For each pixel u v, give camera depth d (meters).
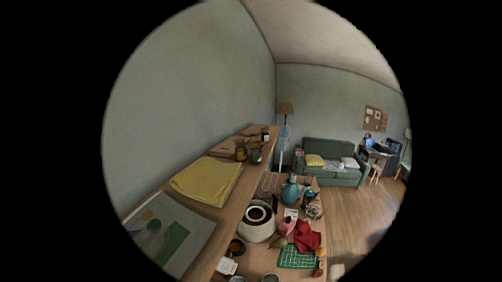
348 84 1.659
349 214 1.194
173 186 0.226
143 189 0.183
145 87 0.163
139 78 0.136
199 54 0.302
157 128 0.229
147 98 0.179
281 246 0.461
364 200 1.335
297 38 0.944
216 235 0.145
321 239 0.488
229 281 0.252
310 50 1.208
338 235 0.937
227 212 0.196
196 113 0.374
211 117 0.464
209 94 0.423
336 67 1.592
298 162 1.801
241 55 0.615
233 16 0.380
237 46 0.538
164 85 0.219
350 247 0.691
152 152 0.219
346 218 1.147
